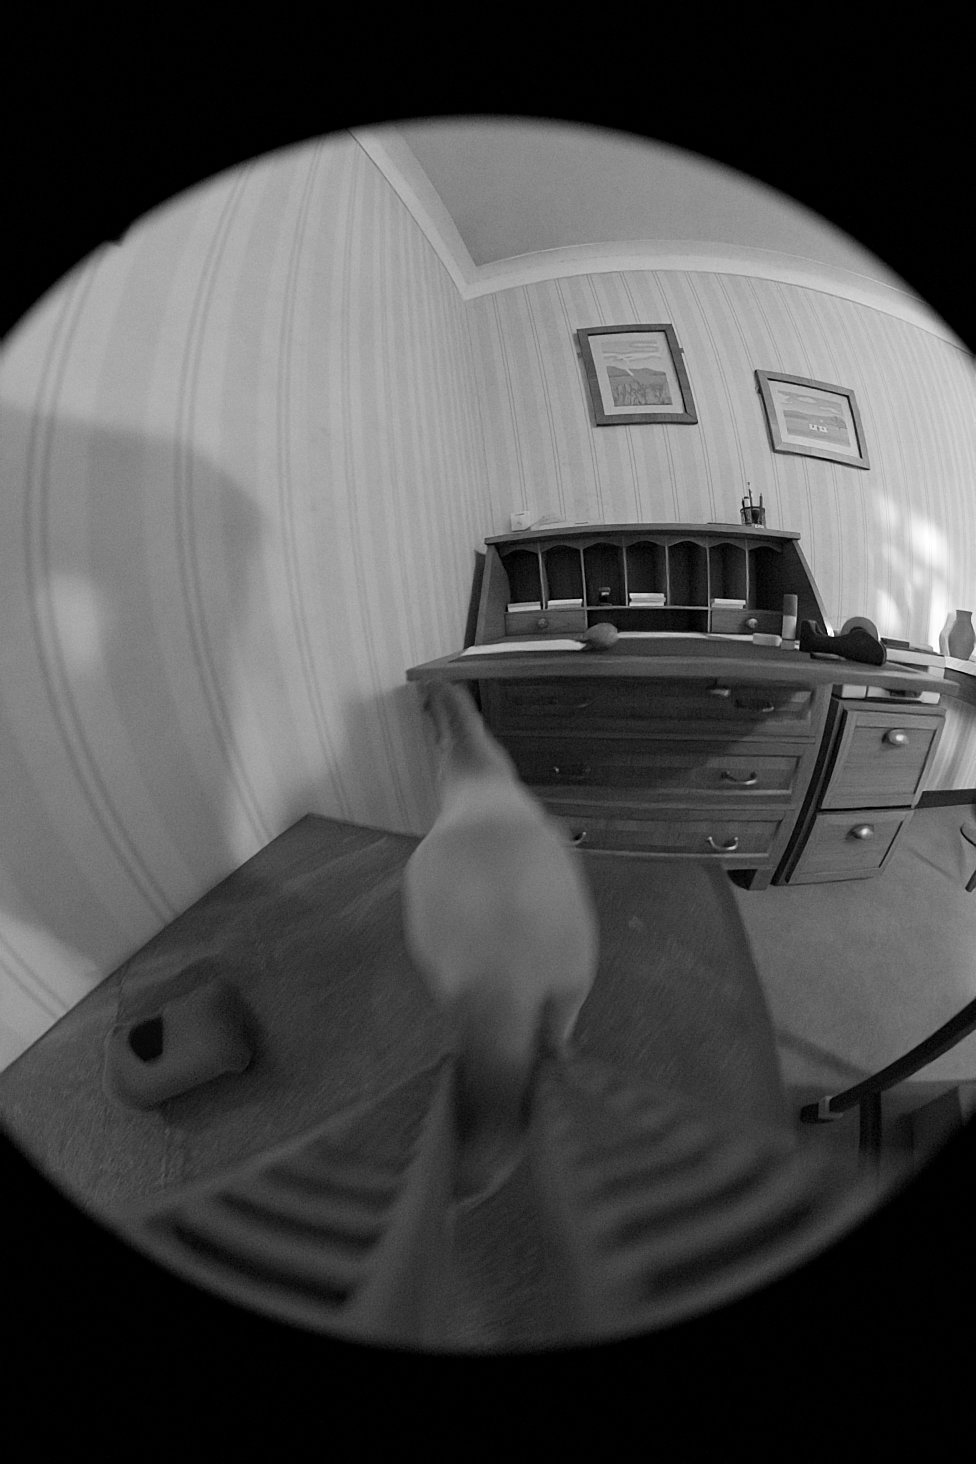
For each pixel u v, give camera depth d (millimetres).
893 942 383
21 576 76
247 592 271
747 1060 79
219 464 202
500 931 65
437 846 85
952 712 565
